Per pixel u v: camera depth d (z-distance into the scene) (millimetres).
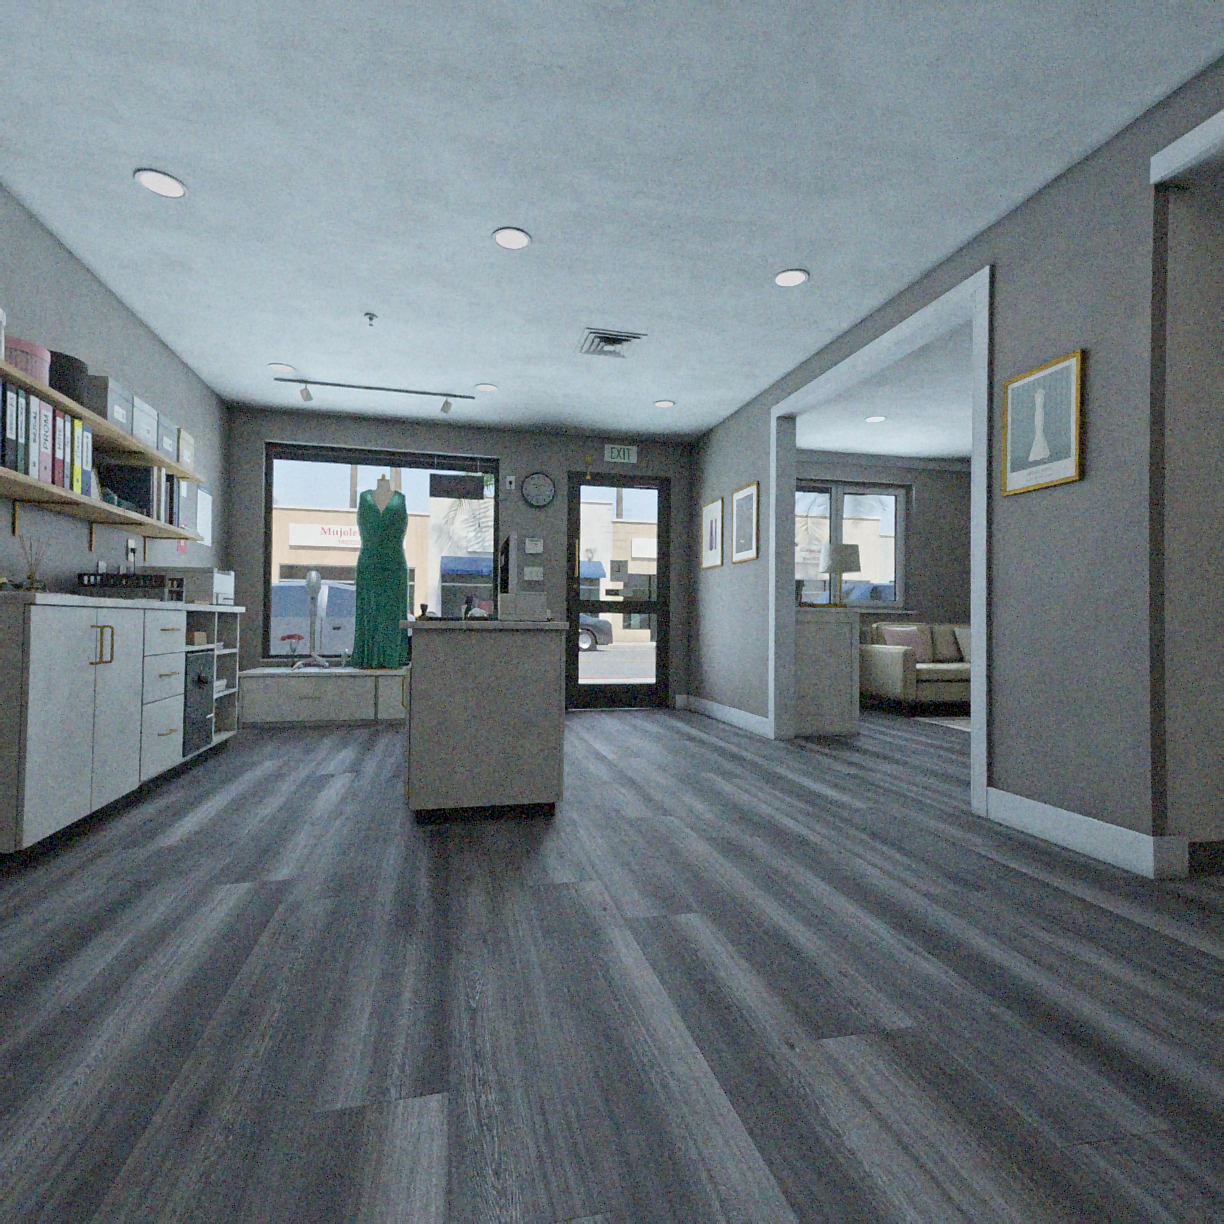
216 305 3698
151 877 2103
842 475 6712
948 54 2046
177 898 1946
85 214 2908
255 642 5454
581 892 1993
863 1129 1087
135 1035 1318
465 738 2673
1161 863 2192
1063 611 2513
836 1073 1216
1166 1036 1357
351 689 5083
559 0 1877
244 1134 1068
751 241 3006
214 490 5101
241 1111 1116
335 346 4208
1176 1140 1089
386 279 3377
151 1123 1094
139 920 1808
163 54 2088
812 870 2196
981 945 1708
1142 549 2241
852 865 2248
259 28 1987
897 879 2133
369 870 2158
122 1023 1357
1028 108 2256
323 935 1718
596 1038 1304
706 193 2679
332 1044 1284
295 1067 1221
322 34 1999
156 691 3017
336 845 2394
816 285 3388
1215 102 2081
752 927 1780
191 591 3831
